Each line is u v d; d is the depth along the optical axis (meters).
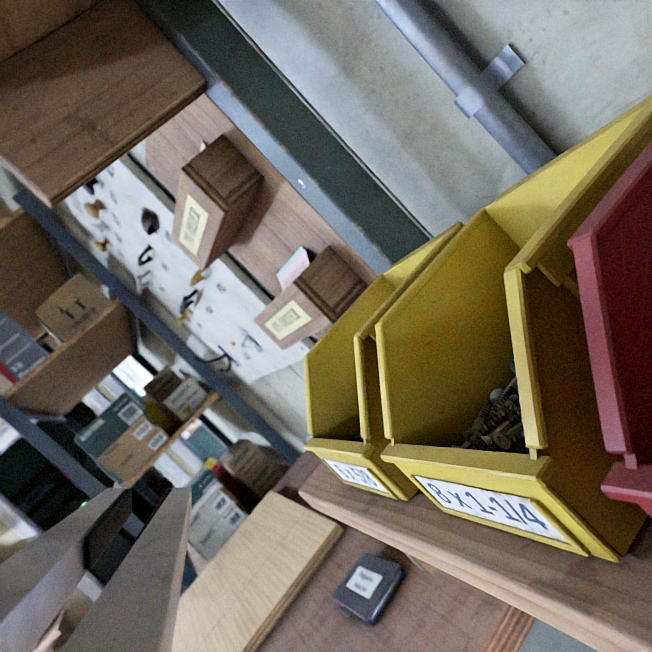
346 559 0.824
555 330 0.161
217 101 0.419
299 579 0.869
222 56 0.401
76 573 0.151
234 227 0.677
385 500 0.292
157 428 1.546
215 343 1.363
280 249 0.686
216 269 0.915
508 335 0.264
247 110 0.401
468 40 0.331
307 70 0.443
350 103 0.435
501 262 0.270
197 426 6.639
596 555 0.160
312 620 0.770
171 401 1.662
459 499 0.209
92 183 1.011
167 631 0.120
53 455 1.416
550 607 0.168
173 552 0.143
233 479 2.067
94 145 0.375
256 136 0.416
